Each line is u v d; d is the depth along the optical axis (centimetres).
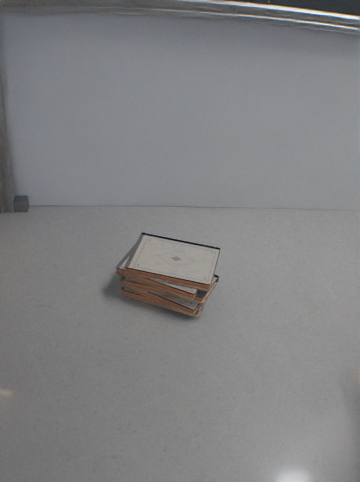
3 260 122.6
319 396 97.0
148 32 116.5
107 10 108.5
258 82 127.5
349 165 146.4
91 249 129.3
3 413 87.5
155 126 132.5
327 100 132.4
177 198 147.6
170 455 84.2
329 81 128.9
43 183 139.5
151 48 119.1
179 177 143.2
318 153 142.8
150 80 124.3
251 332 110.1
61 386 94.0
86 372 97.3
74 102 125.7
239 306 116.6
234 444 87.0
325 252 137.0
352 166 146.7
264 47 121.6
